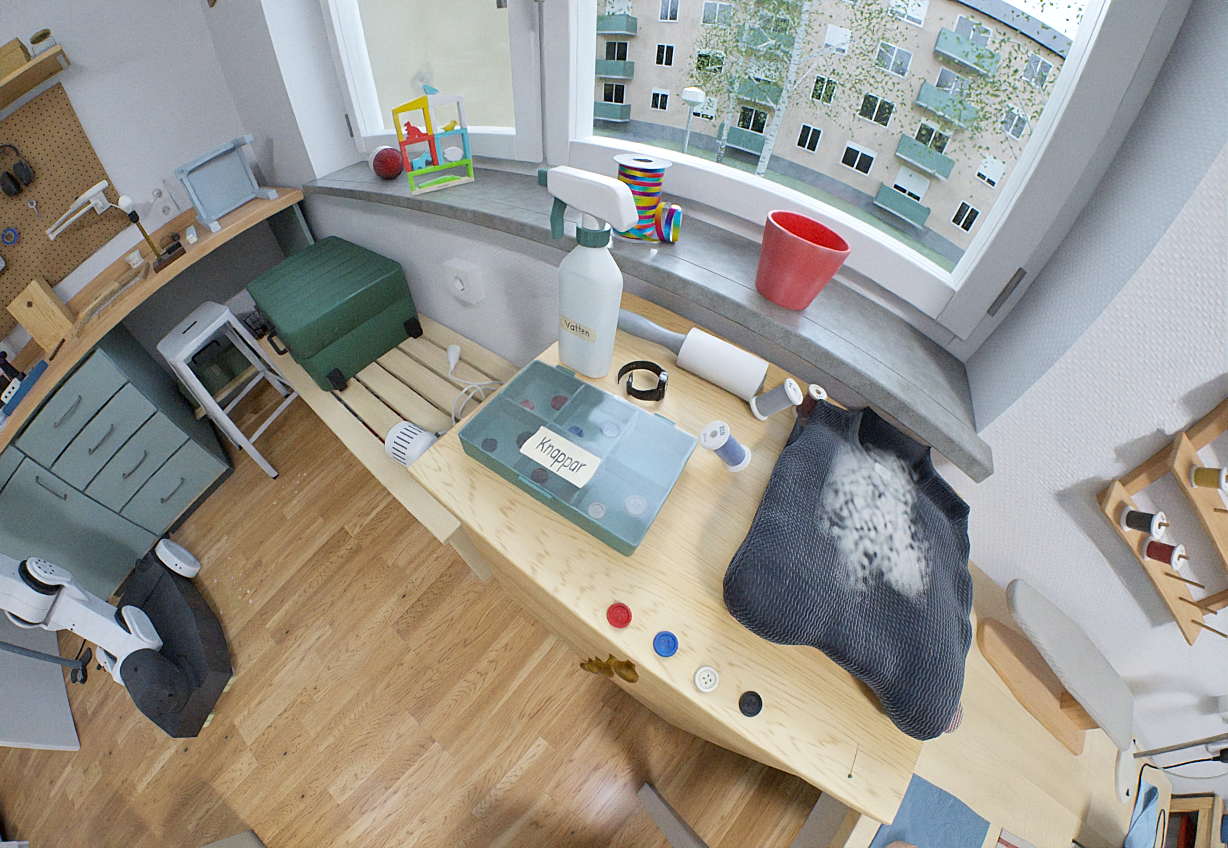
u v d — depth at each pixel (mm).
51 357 539
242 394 1312
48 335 579
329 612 1038
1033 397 196
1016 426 227
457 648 990
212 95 695
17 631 591
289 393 1553
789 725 220
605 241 287
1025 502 248
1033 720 192
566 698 911
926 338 368
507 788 779
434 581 1099
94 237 645
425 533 1186
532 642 998
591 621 278
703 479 343
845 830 211
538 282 650
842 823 223
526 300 710
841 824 223
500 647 991
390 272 796
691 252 446
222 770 719
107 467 785
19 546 512
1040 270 184
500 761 820
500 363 897
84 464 701
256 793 700
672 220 448
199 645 797
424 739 848
